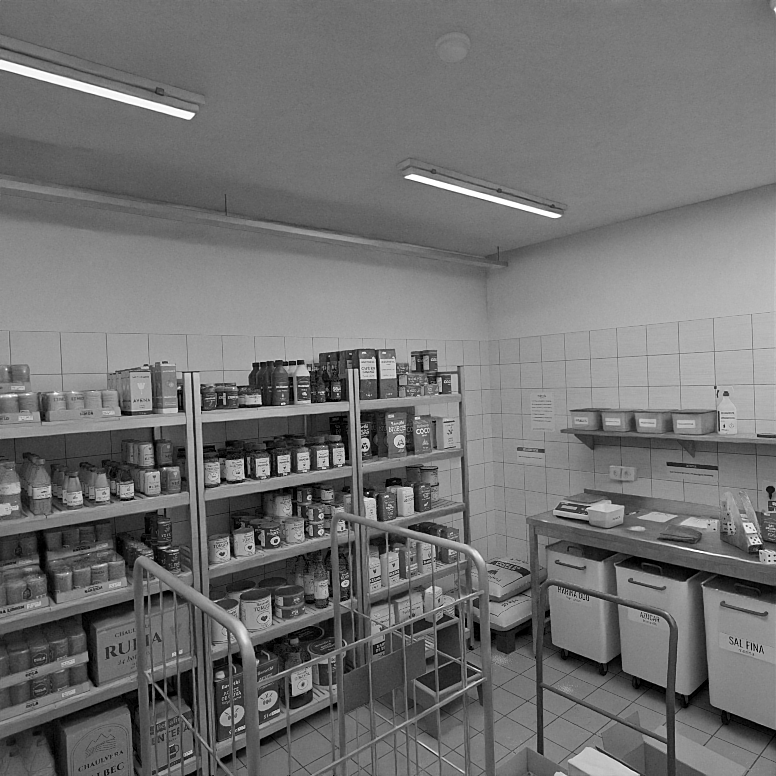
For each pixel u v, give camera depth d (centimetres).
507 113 212.7
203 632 257.2
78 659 225.3
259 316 331.3
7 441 250.8
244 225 290.9
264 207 313.3
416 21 155.8
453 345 437.4
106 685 231.1
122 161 242.7
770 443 289.1
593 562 327.2
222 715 264.1
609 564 328.6
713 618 278.6
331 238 325.2
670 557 290.8
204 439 308.7
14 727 209.5
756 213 314.0
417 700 292.6
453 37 161.4
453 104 204.0
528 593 396.8
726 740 271.7
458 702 312.6
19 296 254.7
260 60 171.4
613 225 378.0
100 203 247.9
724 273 327.6
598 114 216.5
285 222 343.5
